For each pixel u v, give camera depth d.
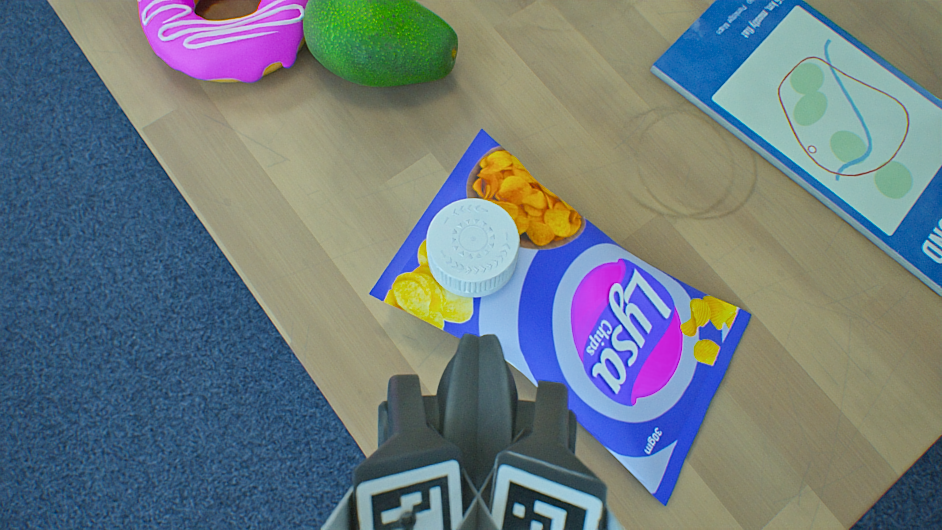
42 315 1.108
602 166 0.410
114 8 0.429
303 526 1.025
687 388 0.360
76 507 1.017
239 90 0.414
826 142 0.415
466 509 0.124
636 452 0.341
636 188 0.406
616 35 0.441
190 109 0.408
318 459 1.056
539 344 0.328
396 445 0.118
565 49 0.435
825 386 0.372
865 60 0.436
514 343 0.327
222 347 1.105
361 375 0.362
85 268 1.136
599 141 0.415
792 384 0.372
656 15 0.447
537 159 0.409
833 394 0.371
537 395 0.141
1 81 1.242
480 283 0.308
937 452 1.106
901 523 1.067
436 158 0.406
